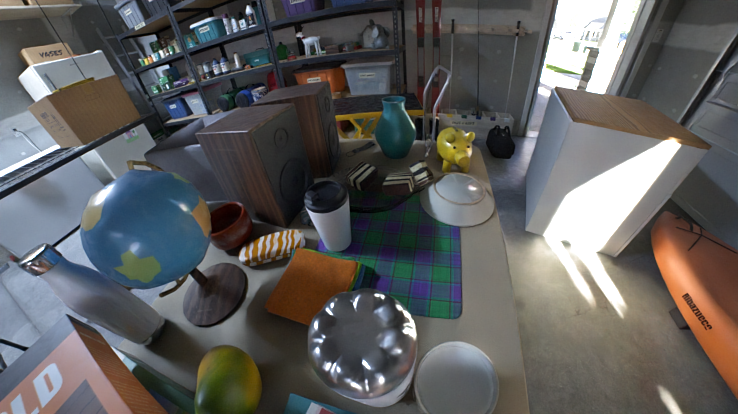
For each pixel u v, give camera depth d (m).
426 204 0.567
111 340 0.997
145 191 0.246
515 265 1.213
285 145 0.503
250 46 2.469
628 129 0.776
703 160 1.153
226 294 0.410
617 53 2.598
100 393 0.150
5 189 0.616
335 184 0.448
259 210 0.559
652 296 0.902
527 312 0.996
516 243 1.330
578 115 0.902
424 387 0.212
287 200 0.543
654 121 0.828
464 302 0.380
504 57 1.985
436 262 0.451
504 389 0.265
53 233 1.692
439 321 0.361
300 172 0.581
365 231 0.535
